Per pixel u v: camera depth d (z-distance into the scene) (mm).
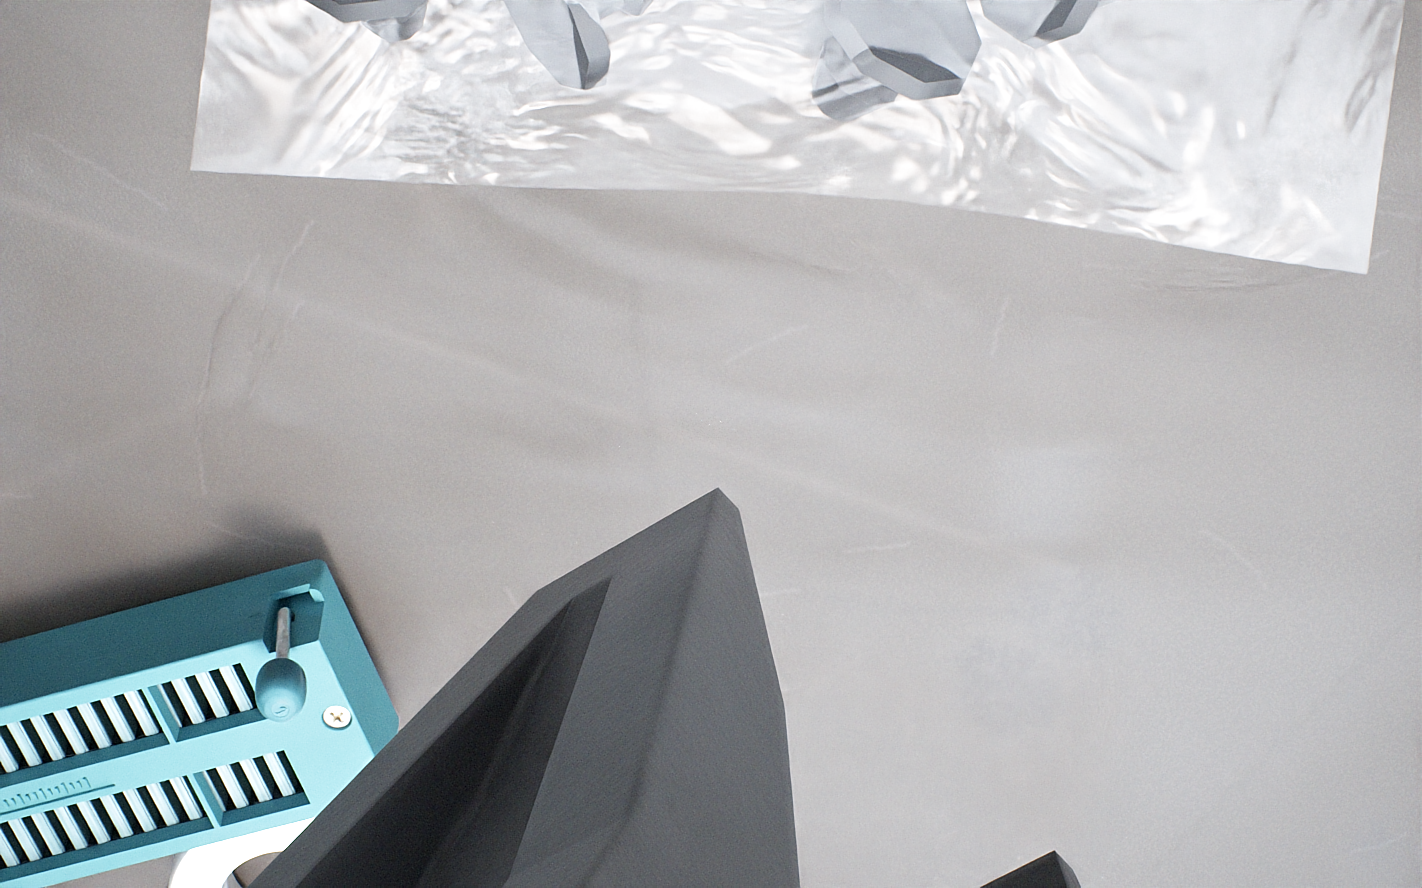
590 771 117
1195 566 344
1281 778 359
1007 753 357
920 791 360
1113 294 326
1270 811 362
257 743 336
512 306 326
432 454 336
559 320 327
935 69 293
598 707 124
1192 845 364
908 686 352
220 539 342
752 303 326
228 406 333
